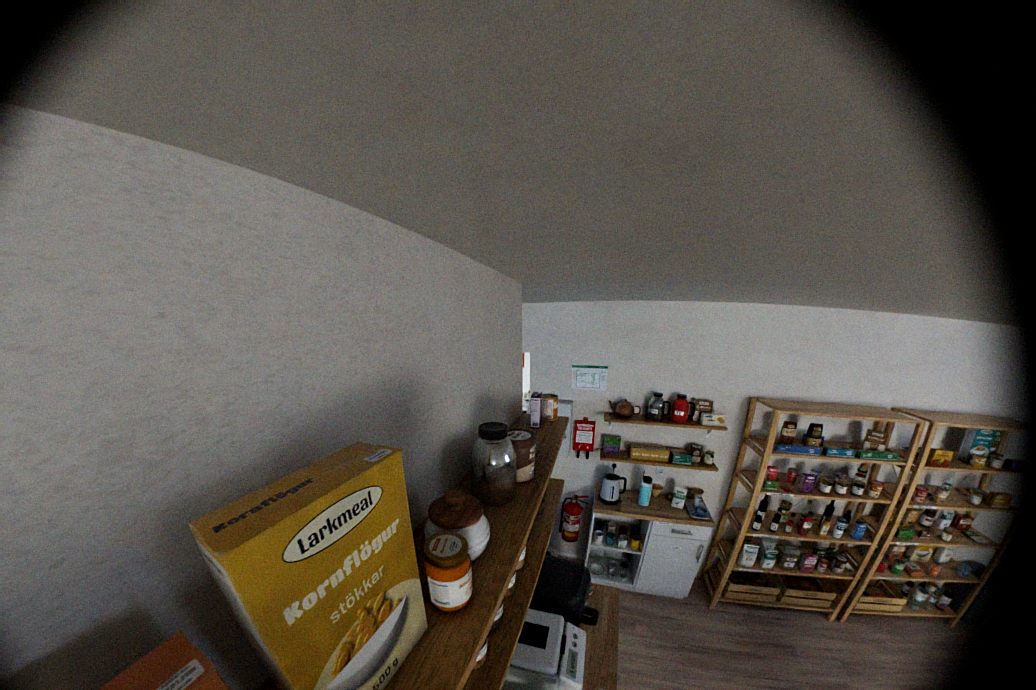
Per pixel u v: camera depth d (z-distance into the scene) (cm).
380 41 13.1
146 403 19.8
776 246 49.3
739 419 191.4
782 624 164.5
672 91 16.4
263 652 18.4
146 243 18.1
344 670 23.6
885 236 31.2
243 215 25.4
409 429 58.0
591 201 39.9
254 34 10.7
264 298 29.3
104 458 16.8
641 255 71.4
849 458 133.4
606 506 220.9
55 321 13.3
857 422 150.4
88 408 15.8
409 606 33.6
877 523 143.4
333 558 22.9
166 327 20.7
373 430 48.3
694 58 12.9
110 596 16.2
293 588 19.3
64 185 12.0
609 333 219.4
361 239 41.7
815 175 22.2
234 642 26.0
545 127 23.0
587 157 27.9
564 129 23.1
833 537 147.2
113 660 15.4
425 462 64.3
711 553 217.5
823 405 152.5
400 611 31.9
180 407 22.4
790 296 118.5
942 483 113.0
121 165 14.9
